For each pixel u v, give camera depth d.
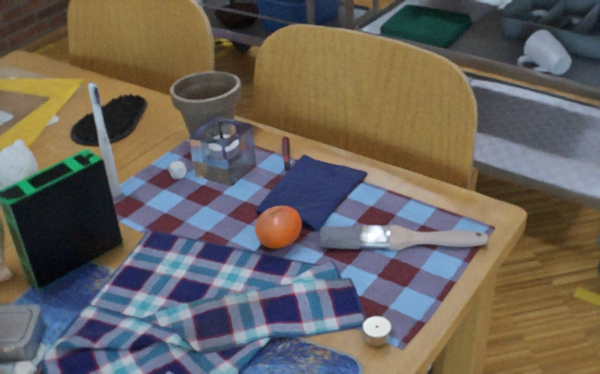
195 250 1.001
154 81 1.548
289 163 1.151
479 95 2.292
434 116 1.166
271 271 0.959
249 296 0.908
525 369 1.741
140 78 1.569
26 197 0.881
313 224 1.017
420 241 0.978
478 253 0.969
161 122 1.300
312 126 1.324
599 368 1.724
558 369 1.733
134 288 0.941
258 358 0.837
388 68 1.198
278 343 0.854
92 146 1.246
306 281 0.921
